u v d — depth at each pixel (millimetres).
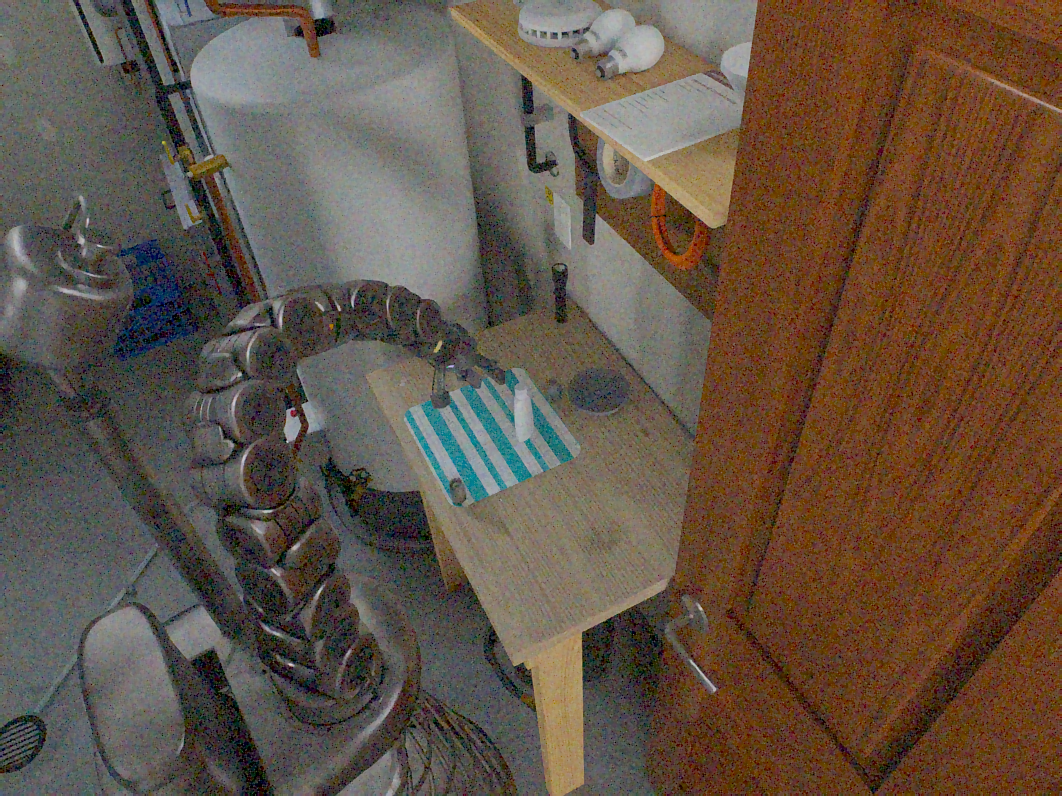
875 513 749
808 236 678
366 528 2526
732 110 974
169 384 3055
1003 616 659
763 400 838
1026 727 668
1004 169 496
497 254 2264
